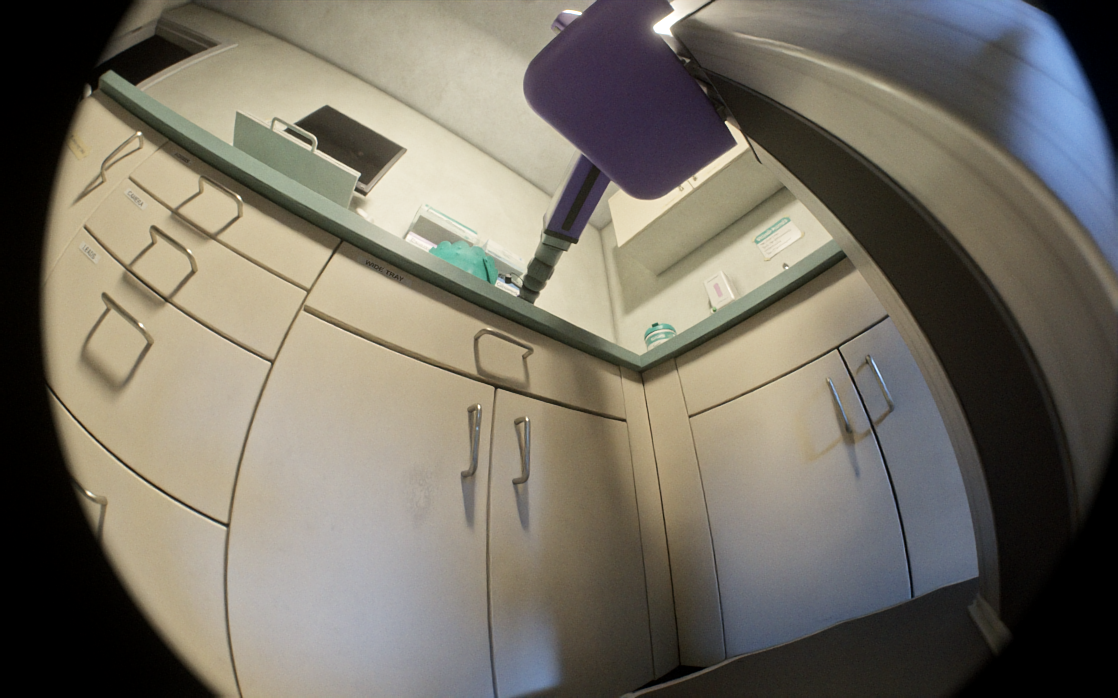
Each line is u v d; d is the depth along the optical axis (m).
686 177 0.538
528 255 1.591
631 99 0.424
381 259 0.439
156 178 0.134
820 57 0.105
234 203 0.257
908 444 0.286
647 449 0.641
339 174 0.548
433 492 0.314
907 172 0.097
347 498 0.237
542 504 0.406
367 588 0.186
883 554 0.228
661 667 0.301
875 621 0.114
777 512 0.400
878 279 0.218
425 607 0.212
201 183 0.200
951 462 0.214
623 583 0.396
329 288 0.345
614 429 0.606
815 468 0.391
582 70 0.385
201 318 0.184
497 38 1.286
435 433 0.362
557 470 0.461
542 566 0.340
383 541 0.235
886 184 0.125
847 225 0.232
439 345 0.439
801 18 0.125
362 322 0.363
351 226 0.392
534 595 0.303
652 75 0.393
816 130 0.172
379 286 0.409
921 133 0.070
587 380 0.632
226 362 0.196
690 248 1.573
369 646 0.136
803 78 0.137
